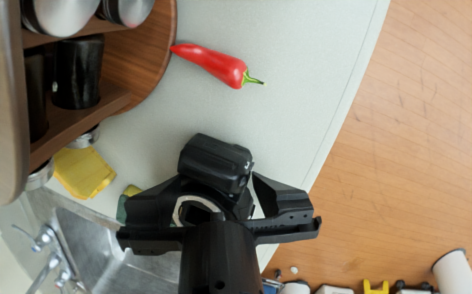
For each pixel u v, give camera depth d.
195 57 0.219
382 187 1.293
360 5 0.186
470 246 1.426
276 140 0.271
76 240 0.546
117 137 0.306
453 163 1.125
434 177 1.195
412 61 0.931
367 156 1.215
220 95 0.256
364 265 1.662
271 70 0.234
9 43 0.060
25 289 0.505
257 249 0.369
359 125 1.141
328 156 1.257
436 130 1.061
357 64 0.215
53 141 0.148
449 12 0.758
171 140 0.294
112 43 0.224
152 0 0.167
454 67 0.880
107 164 0.332
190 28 0.225
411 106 1.036
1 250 0.413
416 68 0.941
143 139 0.300
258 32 0.217
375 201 1.349
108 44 0.225
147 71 0.234
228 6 0.209
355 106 1.099
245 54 0.230
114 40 0.222
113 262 0.778
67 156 0.268
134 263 0.789
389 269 1.659
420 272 1.647
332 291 1.757
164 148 0.302
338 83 0.228
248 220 0.183
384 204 1.349
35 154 0.131
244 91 0.249
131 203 0.181
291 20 0.206
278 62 0.229
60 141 0.156
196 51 0.216
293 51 0.221
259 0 0.202
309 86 0.235
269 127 0.265
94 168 0.303
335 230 1.512
